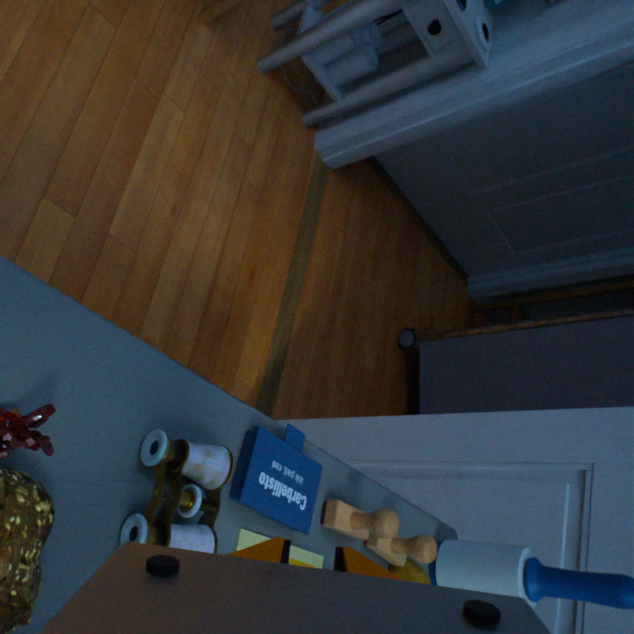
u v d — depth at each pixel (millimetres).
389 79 1775
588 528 952
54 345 412
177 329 1516
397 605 107
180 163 1577
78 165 1347
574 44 1515
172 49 1593
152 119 1520
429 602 109
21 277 399
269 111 1876
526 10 1687
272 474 538
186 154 1596
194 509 444
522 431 1107
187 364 1530
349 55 1805
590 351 1879
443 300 2674
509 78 1634
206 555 121
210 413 513
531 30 1641
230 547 516
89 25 1404
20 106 1256
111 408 441
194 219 1595
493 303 2874
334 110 1927
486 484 1095
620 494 950
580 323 1912
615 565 900
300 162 1972
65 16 1358
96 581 105
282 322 1822
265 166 1836
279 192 1875
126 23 1486
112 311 1377
